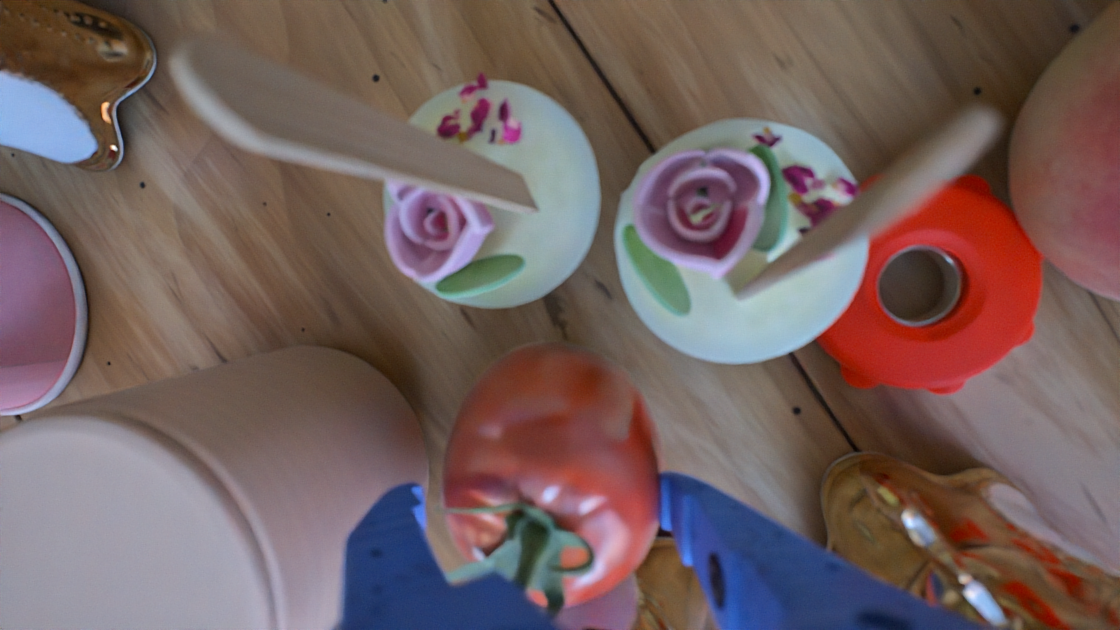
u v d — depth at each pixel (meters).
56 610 0.102
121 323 0.195
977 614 0.088
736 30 0.149
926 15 0.141
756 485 0.161
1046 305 0.143
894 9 0.142
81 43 0.161
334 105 0.059
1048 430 0.146
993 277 0.132
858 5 0.143
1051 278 0.142
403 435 0.154
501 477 0.096
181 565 0.095
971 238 0.132
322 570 0.110
